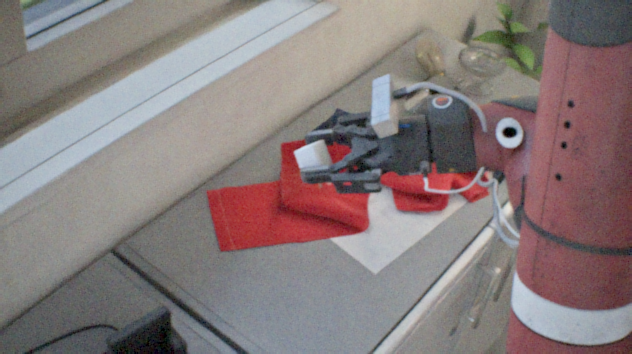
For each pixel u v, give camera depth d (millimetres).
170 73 1109
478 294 1442
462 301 1340
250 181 1291
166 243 1171
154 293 1099
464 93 945
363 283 1154
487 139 934
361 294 1138
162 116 1046
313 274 1157
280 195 1267
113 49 1106
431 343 1298
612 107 501
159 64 1123
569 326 569
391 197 1298
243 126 1306
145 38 1151
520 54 1840
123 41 1115
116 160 1071
